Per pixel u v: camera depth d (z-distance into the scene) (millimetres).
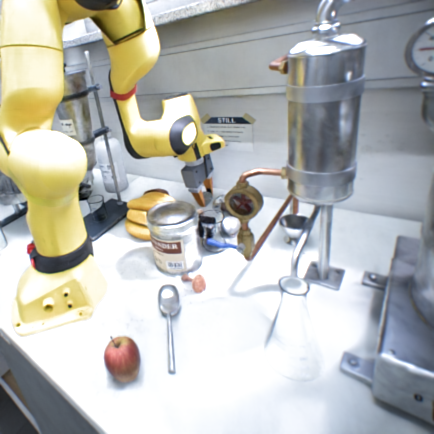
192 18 874
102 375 520
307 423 404
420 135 652
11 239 997
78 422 578
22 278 680
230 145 952
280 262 670
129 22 609
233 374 479
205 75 869
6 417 1374
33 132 548
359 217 751
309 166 434
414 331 393
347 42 366
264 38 737
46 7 513
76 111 813
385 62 609
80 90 801
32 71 516
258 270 662
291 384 450
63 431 720
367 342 481
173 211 695
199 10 734
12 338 631
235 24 805
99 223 950
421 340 382
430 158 656
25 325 643
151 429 434
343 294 567
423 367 355
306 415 412
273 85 762
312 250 683
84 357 558
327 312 541
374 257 630
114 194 1144
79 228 630
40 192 526
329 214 544
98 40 1030
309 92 396
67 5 545
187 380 485
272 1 731
